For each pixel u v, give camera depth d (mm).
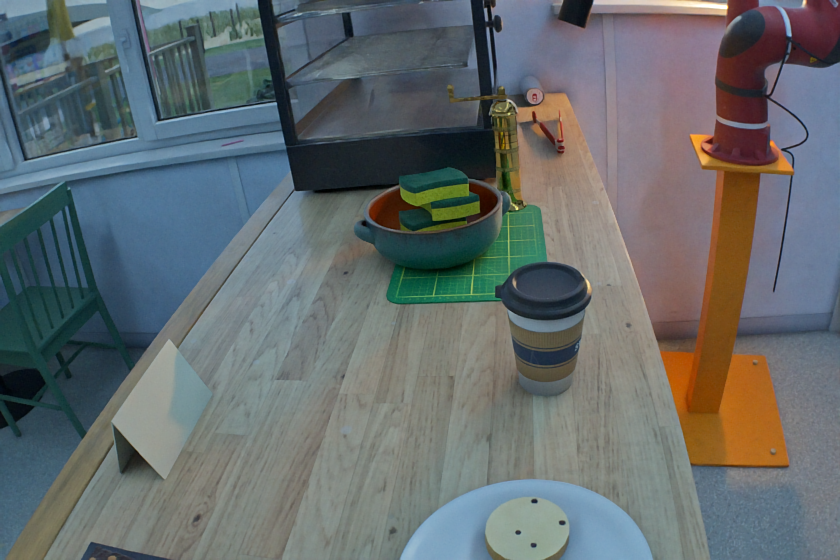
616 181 1815
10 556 484
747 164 1255
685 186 1783
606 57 1621
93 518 532
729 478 1492
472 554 459
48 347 1778
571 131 1366
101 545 490
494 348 705
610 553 432
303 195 1213
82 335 2523
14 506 1698
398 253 834
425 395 650
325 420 635
